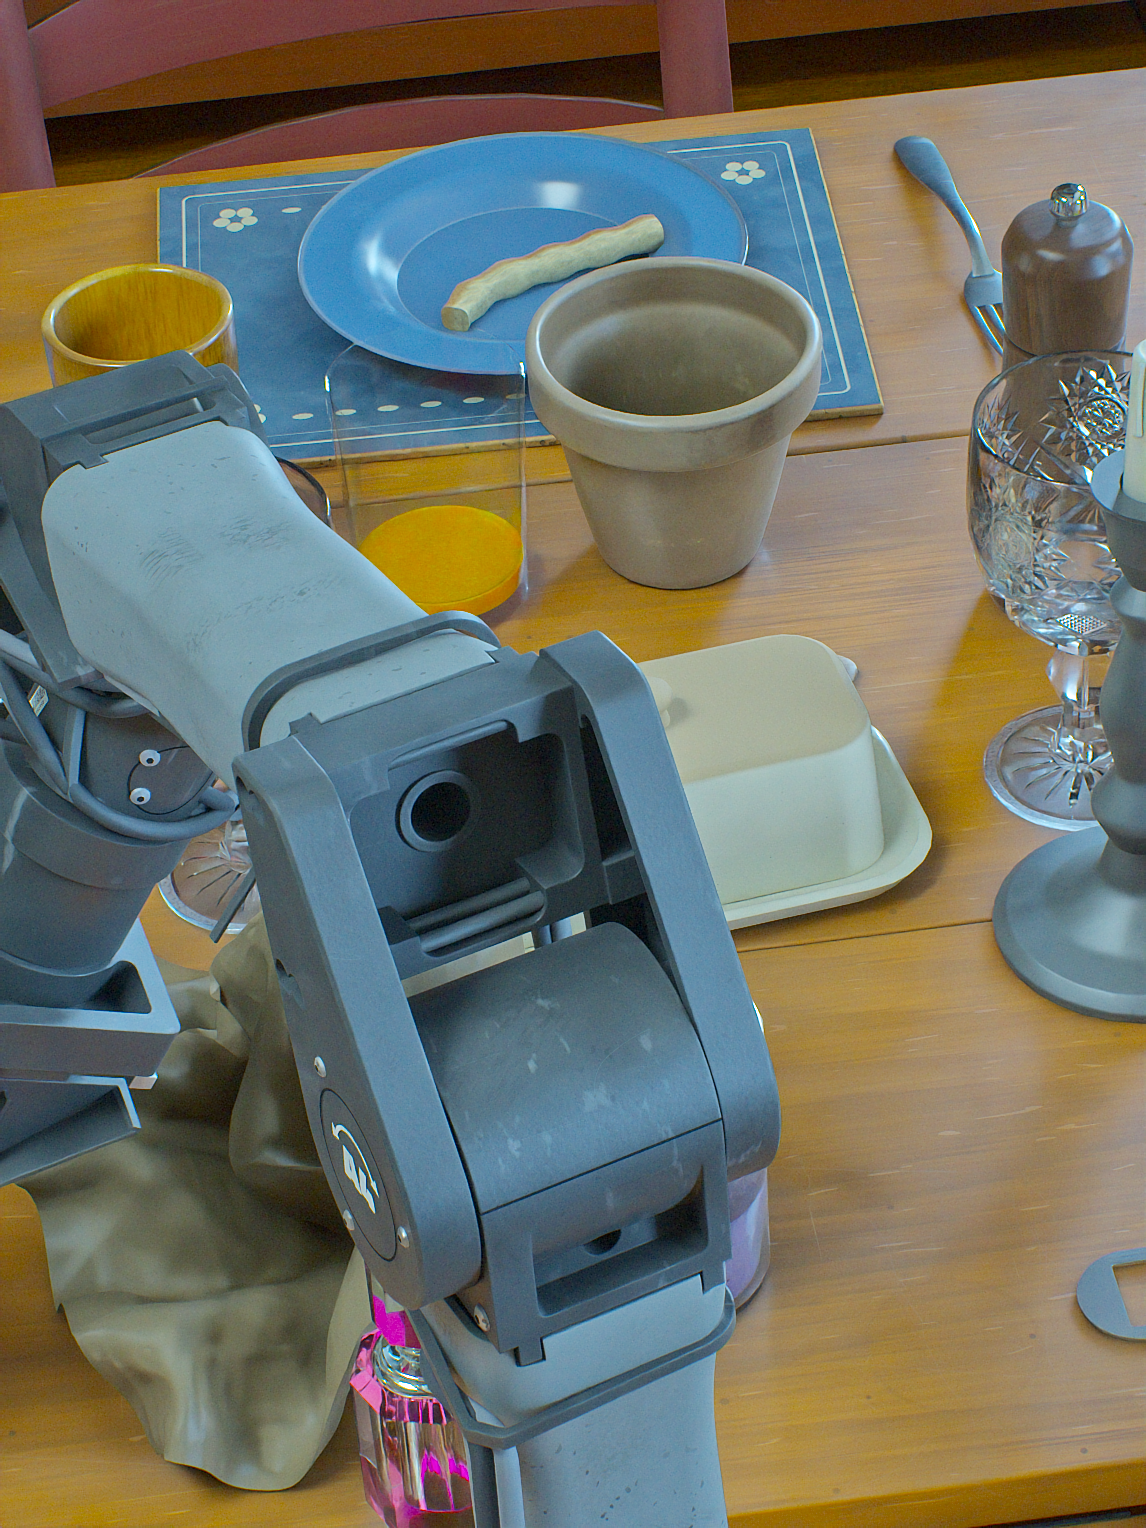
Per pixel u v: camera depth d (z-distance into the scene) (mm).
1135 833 1315
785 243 1711
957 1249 1252
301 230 1742
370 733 819
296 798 798
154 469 958
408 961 834
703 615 1515
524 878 852
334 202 1721
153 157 3273
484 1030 819
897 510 1561
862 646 1495
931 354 1646
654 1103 821
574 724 829
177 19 2001
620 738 820
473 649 844
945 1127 1294
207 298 1474
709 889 826
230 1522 1182
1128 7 3378
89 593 952
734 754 1347
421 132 2070
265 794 799
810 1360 1219
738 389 1540
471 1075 812
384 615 874
